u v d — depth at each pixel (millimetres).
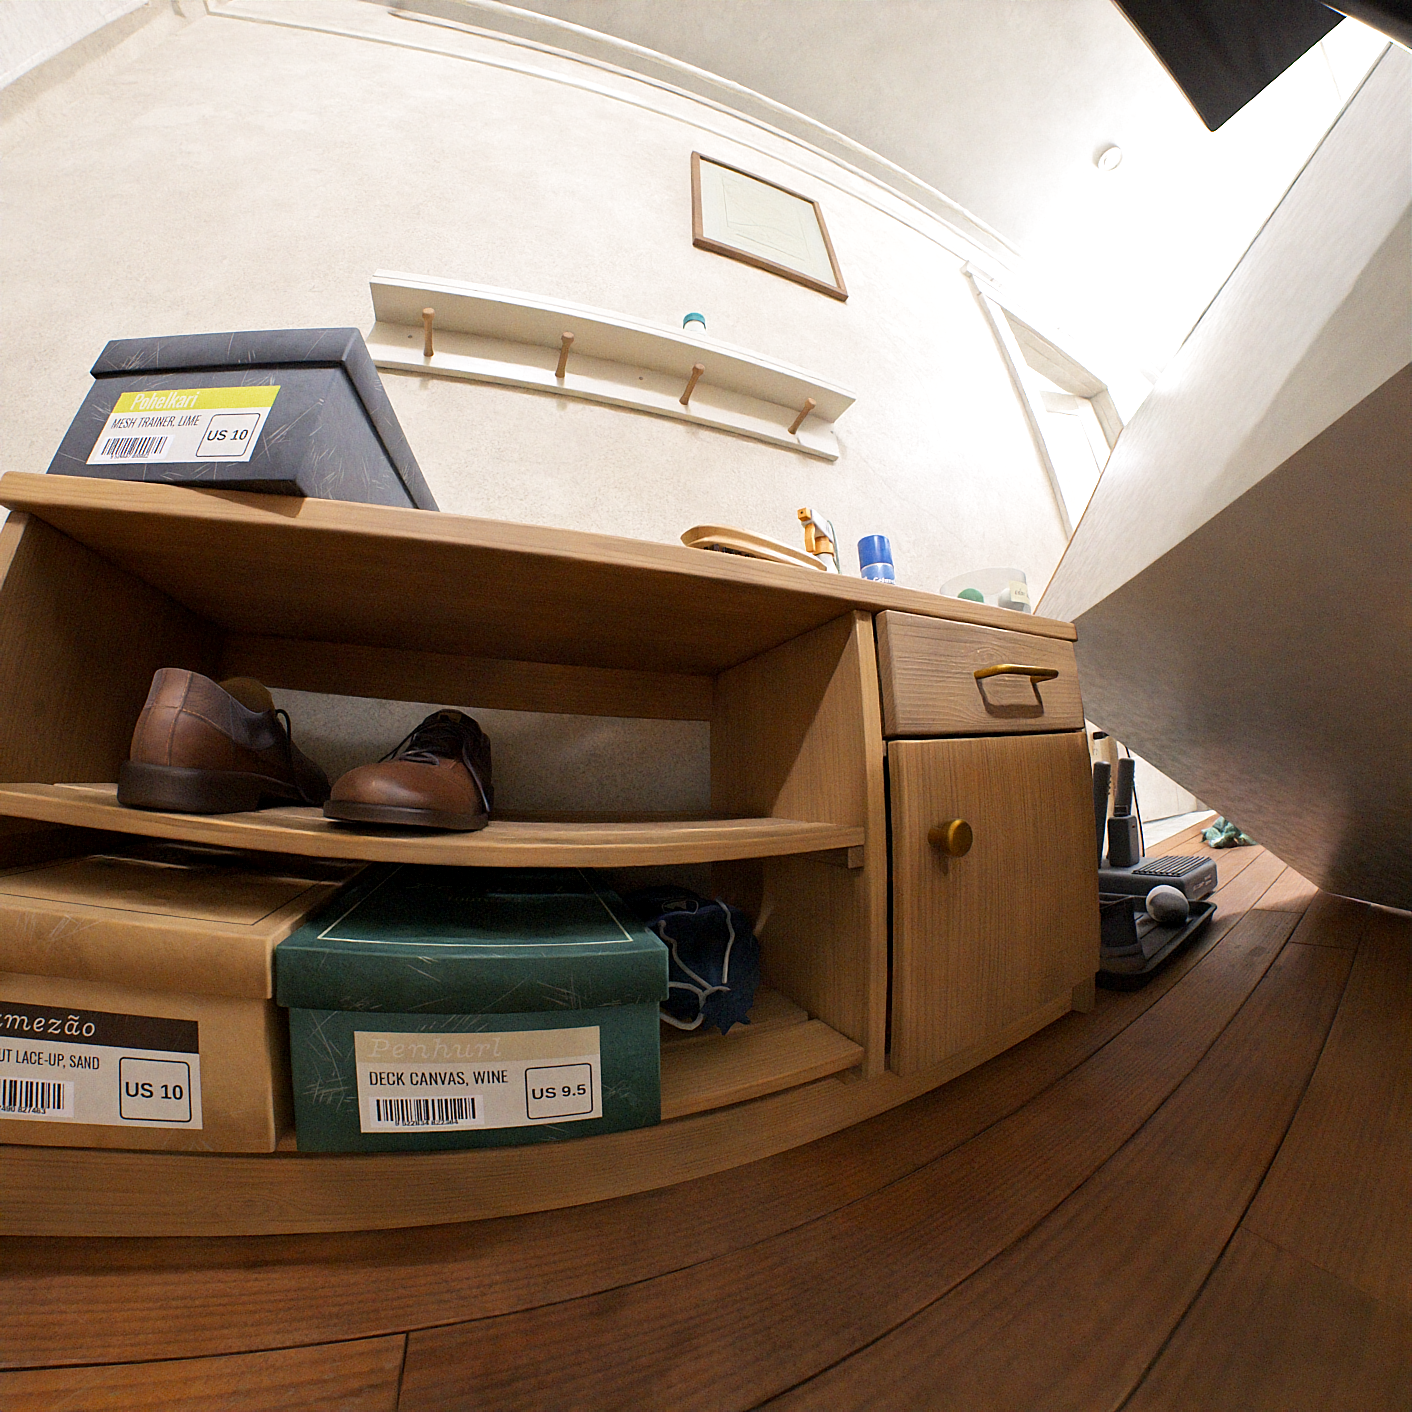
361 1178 186
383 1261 158
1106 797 812
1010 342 1541
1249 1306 99
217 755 237
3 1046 115
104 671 269
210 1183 153
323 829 244
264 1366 95
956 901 352
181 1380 81
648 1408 106
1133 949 456
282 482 244
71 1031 132
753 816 506
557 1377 116
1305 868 505
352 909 269
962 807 378
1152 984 423
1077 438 1971
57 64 455
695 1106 258
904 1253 177
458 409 700
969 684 417
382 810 245
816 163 1487
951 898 351
